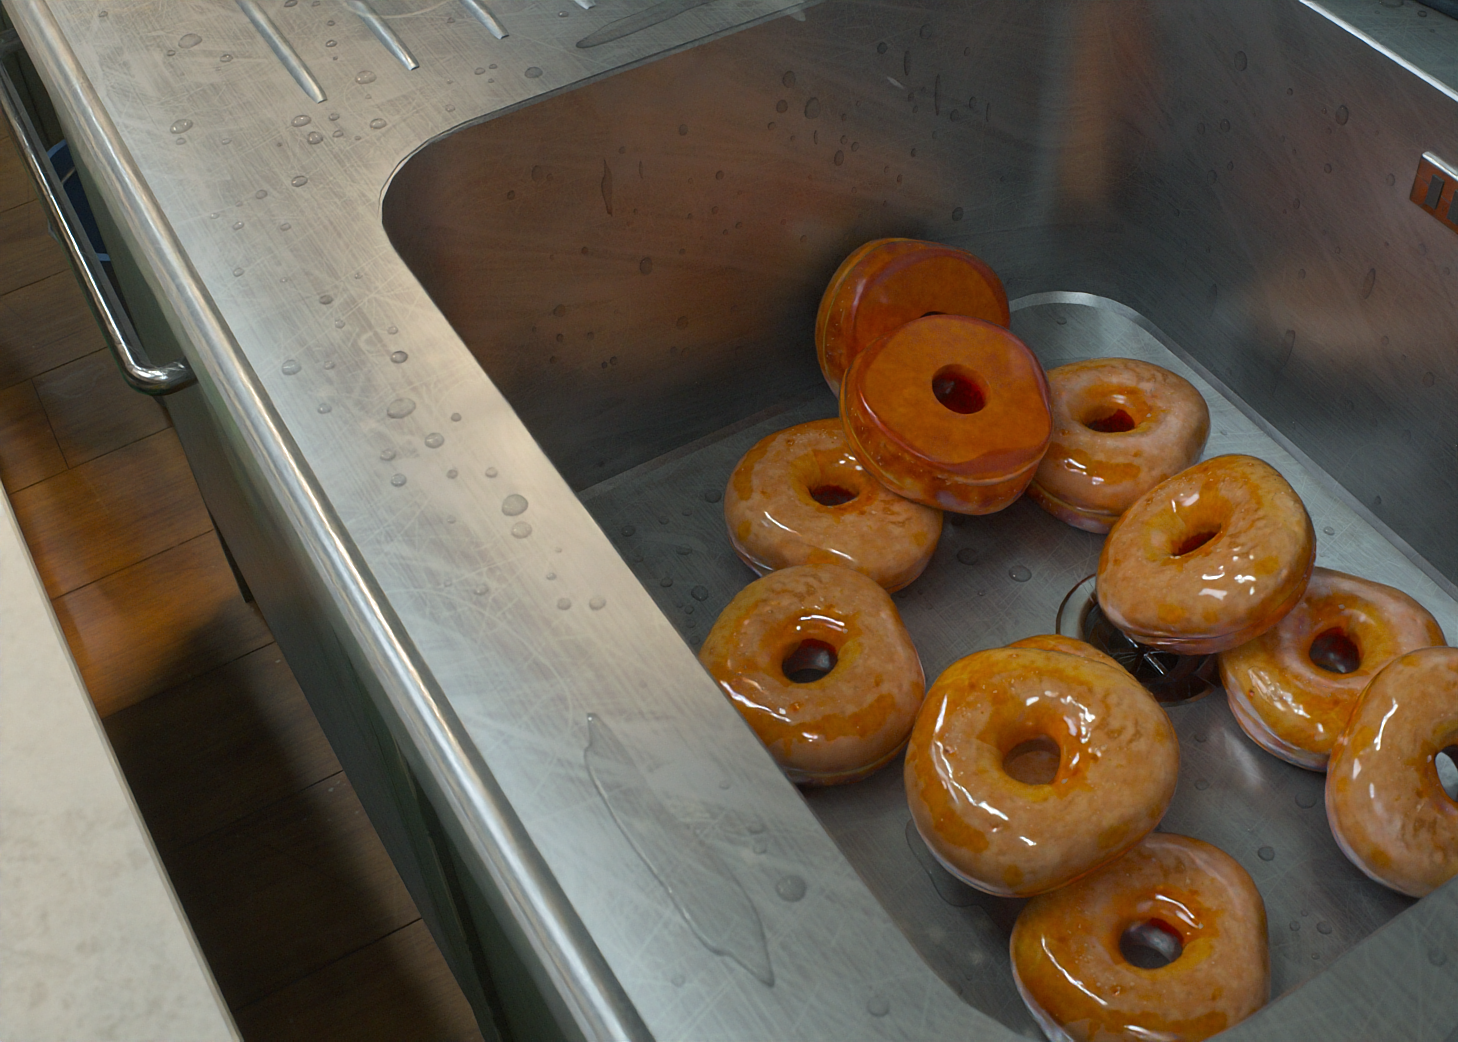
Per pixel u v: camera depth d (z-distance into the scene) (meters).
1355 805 0.606
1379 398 0.722
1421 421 0.705
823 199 0.752
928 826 0.597
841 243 0.775
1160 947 0.612
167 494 1.776
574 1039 0.405
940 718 0.612
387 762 0.921
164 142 0.636
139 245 0.597
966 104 0.762
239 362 0.540
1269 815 0.657
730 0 0.685
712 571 0.756
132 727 1.569
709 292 0.751
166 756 1.545
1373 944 0.388
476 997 1.098
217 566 1.703
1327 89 0.680
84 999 0.466
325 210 0.600
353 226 0.593
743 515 0.733
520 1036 1.019
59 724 0.533
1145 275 0.835
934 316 0.747
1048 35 0.760
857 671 0.664
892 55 0.721
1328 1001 0.379
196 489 1.779
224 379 0.538
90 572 1.705
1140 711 0.600
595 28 0.675
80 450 1.829
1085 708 0.603
